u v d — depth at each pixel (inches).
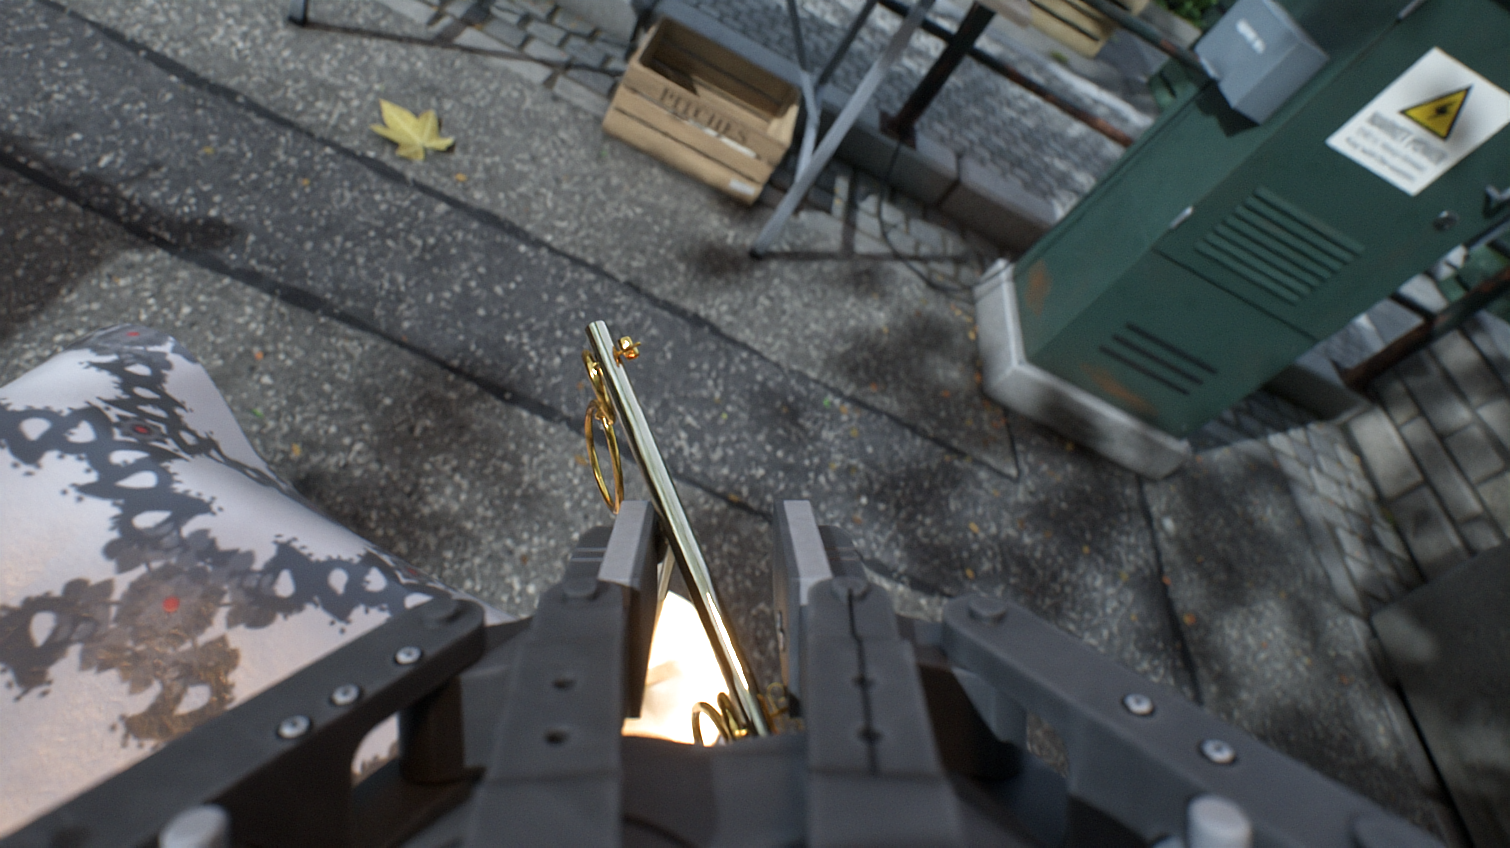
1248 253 63.46
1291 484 90.16
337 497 43.86
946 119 103.57
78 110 52.90
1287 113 57.45
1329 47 56.64
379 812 4.09
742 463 57.74
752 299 70.27
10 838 2.91
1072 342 71.69
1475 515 87.87
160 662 12.07
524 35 82.15
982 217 96.36
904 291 81.55
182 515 13.47
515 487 48.83
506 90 74.61
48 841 2.82
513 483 48.94
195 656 12.30
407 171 62.27
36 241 45.91
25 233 45.94
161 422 15.29
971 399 74.56
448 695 4.25
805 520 5.94
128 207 49.85
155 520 13.23
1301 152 58.06
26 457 12.98
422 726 4.24
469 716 4.30
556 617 4.46
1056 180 106.24
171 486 13.75
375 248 56.07
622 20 89.27
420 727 4.25
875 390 69.44
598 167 73.04
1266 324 67.29
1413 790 65.87
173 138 54.73
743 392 62.41
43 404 13.87
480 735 4.32
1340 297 64.40
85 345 16.56
